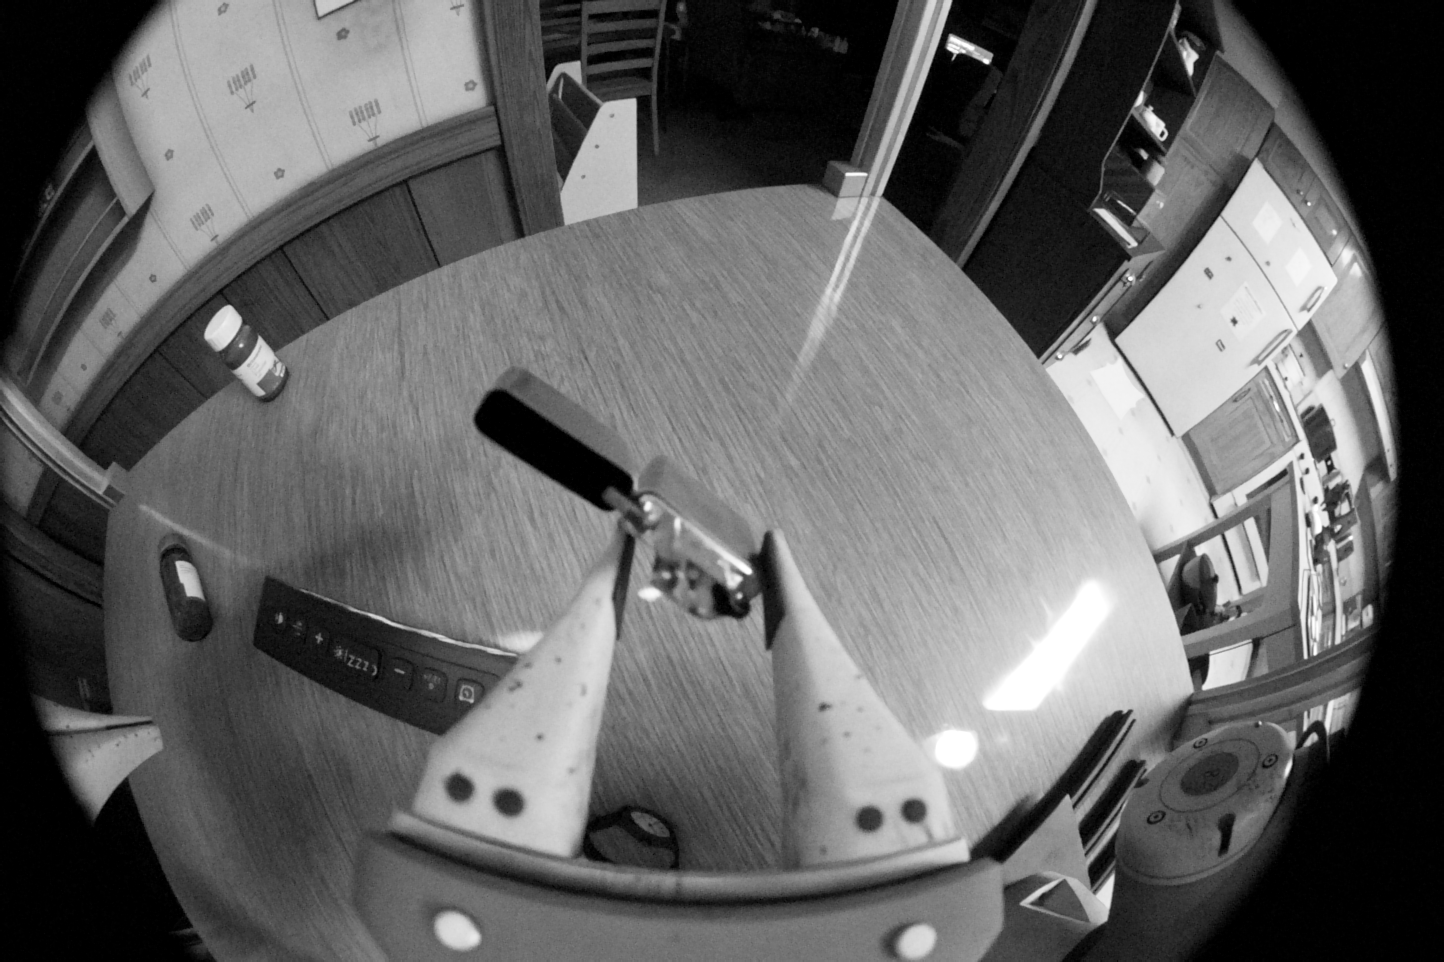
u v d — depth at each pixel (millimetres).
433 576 235
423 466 266
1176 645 227
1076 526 281
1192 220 948
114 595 145
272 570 217
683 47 2710
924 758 55
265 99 180
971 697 221
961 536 272
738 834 183
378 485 257
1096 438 1423
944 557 264
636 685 220
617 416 294
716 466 283
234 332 210
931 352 348
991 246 1120
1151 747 182
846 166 437
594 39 1515
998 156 849
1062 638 238
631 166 1016
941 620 244
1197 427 1362
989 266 1166
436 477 264
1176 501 1323
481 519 254
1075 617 245
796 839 52
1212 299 980
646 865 170
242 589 204
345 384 292
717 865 173
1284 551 342
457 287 345
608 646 83
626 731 207
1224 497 1203
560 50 2150
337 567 227
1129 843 51
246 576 209
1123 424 1494
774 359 326
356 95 261
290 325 442
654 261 370
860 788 51
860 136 412
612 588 89
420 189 419
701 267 370
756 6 3143
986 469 298
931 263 415
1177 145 781
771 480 281
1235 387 982
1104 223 729
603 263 365
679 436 290
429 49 266
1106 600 251
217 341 196
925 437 306
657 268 365
